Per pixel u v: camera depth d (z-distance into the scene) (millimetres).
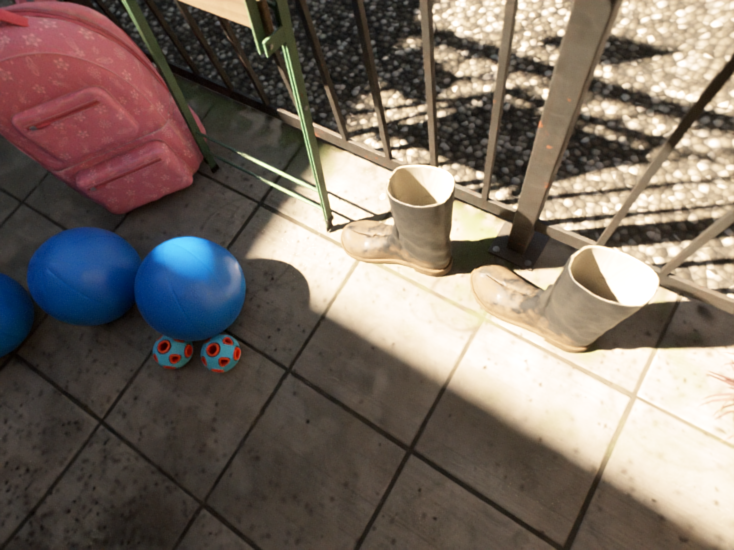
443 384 976
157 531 969
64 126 971
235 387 1046
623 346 942
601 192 1064
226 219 1203
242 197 1219
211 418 1030
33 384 1132
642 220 1027
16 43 864
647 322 950
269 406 1019
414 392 978
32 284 983
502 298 962
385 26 1340
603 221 1040
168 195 1259
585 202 1062
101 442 1054
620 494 859
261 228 1178
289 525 931
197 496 980
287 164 1233
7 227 1310
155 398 1068
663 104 1113
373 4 1376
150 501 992
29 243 1279
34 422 1098
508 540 862
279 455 980
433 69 710
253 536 936
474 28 1284
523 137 1145
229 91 1173
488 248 1058
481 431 931
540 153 710
